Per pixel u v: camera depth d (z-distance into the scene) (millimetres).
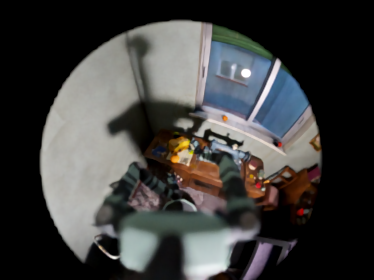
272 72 261
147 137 1346
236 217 196
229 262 740
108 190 841
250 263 422
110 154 774
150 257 65
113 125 694
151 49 371
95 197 658
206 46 329
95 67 246
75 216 395
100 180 708
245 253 774
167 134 1093
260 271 310
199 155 681
